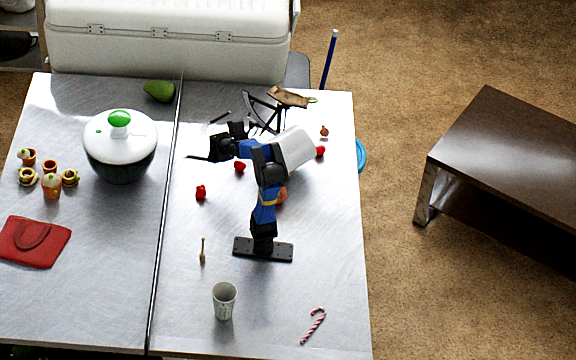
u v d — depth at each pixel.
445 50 5.457
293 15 3.906
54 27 3.830
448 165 4.134
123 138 3.357
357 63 5.361
